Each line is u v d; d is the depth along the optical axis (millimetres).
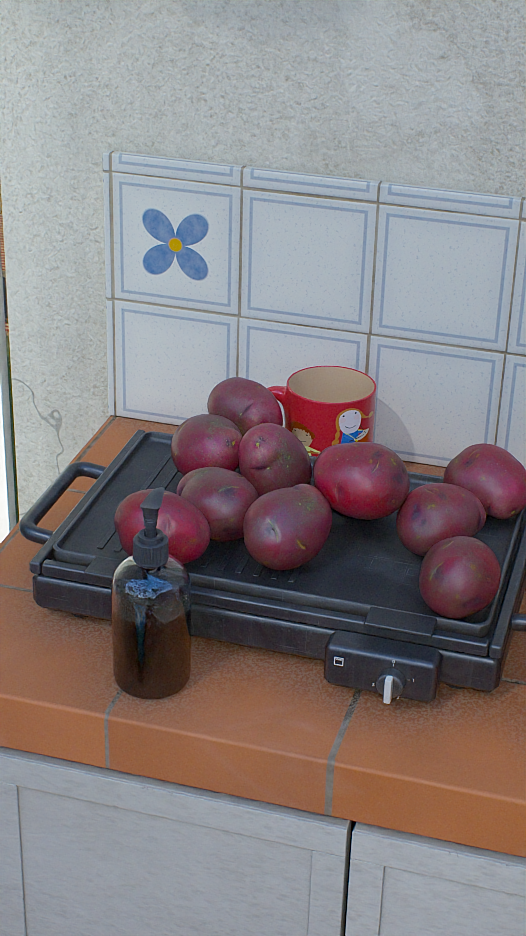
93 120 1718
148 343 1807
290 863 1374
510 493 1507
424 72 1592
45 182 1769
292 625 1401
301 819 1346
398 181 1652
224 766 1342
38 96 1724
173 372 1815
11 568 1561
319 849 1353
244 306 1751
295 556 1419
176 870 1416
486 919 1339
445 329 1695
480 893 1328
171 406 1836
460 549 1354
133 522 1410
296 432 1665
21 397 1909
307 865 1369
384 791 1305
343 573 1448
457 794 1285
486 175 1622
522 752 1326
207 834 1386
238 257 1726
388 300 1698
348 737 1337
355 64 1608
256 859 1383
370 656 1354
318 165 1669
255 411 1606
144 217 1736
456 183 1635
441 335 1699
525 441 1728
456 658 1365
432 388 1731
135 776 1390
